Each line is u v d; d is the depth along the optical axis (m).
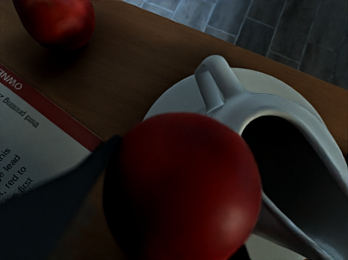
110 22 0.242
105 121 0.217
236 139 0.078
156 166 0.069
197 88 0.208
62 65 0.228
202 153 0.069
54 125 0.210
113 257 0.191
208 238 0.066
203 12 1.365
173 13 1.350
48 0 0.179
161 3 1.361
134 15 0.246
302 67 1.322
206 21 1.352
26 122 0.209
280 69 0.242
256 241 0.184
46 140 0.206
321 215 0.137
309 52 1.349
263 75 0.213
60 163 0.202
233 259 0.093
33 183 0.197
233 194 0.067
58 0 0.180
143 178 0.069
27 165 0.200
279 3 1.416
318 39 1.373
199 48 0.241
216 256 0.069
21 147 0.203
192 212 0.064
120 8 0.247
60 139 0.207
